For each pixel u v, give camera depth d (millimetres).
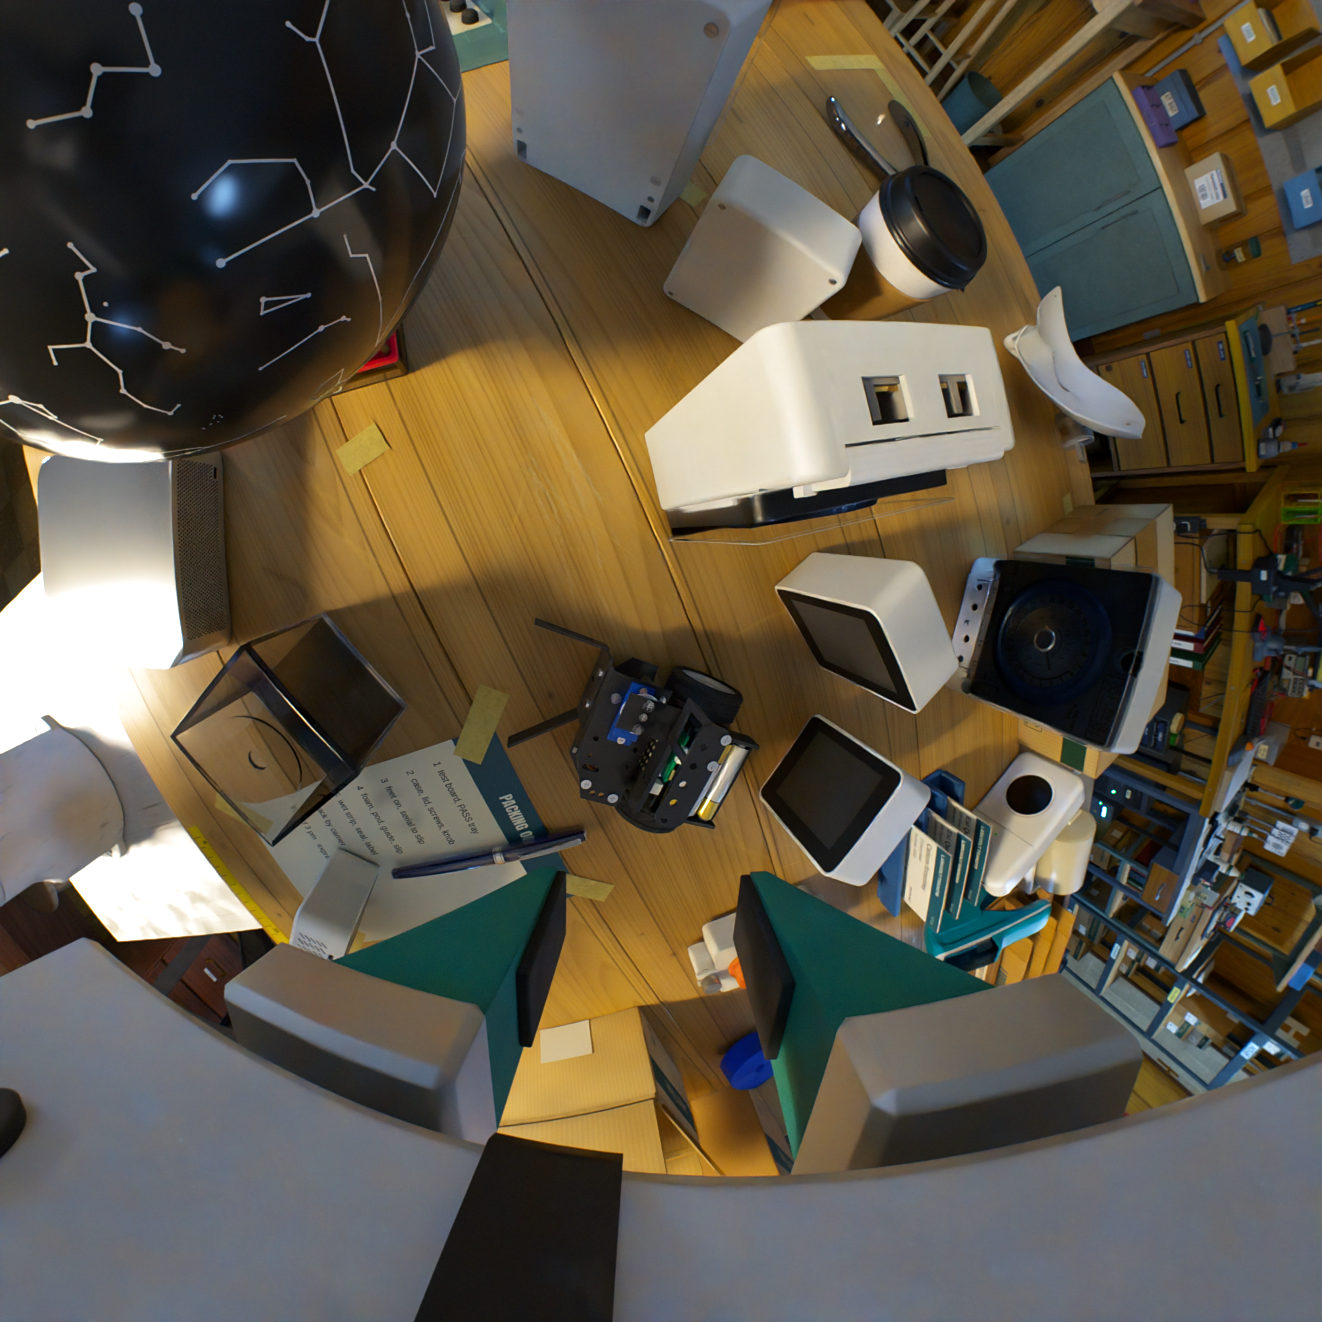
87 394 58
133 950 980
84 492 169
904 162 206
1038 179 749
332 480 223
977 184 209
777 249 142
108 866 319
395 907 261
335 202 63
